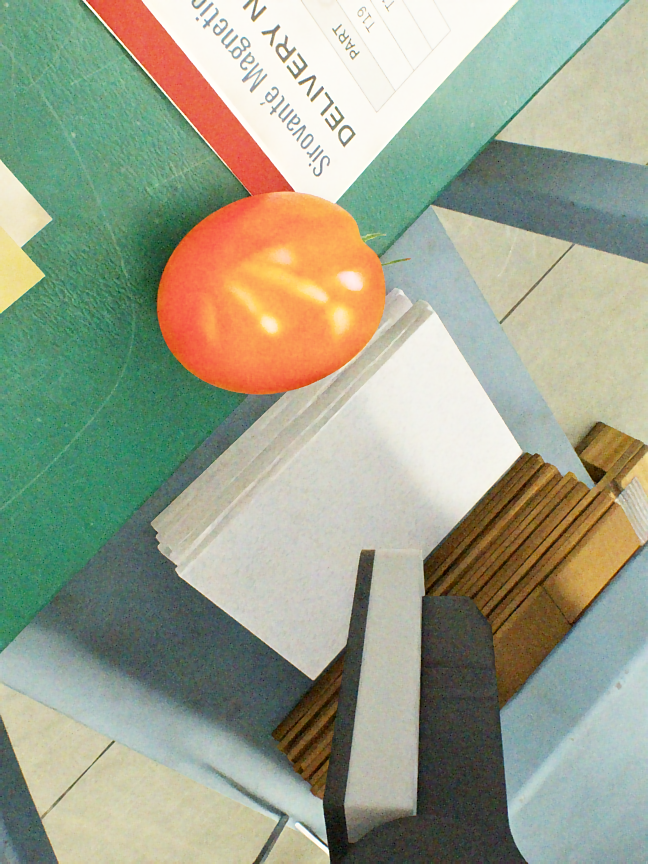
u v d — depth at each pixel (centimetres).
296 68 25.9
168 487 60.7
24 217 23.5
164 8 23.1
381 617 8.1
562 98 132.2
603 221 41.8
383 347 60.4
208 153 25.7
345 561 64.8
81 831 137.2
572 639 29.1
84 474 27.6
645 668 27.7
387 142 28.7
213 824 153.8
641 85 140.3
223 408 29.4
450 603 8.8
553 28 30.8
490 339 72.5
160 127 24.6
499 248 137.2
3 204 23.1
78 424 26.8
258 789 78.8
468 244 133.4
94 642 62.4
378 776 6.3
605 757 28.7
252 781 77.9
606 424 171.1
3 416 25.4
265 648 72.2
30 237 23.8
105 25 22.6
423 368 61.4
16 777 42.8
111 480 28.2
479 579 75.1
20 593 28.0
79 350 25.9
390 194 29.8
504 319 144.1
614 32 132.7
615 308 158.7
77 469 27.4
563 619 74.7
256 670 72.6
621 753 29.2
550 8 30.4
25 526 27.1
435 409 63.7
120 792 138.4
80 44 22.5
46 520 27.5
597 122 138.1
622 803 31.1
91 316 25.6
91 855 140.5
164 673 67.2
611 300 157.2
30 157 23.0
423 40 27.9
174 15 23.4
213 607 67.3
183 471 60.9
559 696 28.1
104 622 62.2
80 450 27.2
